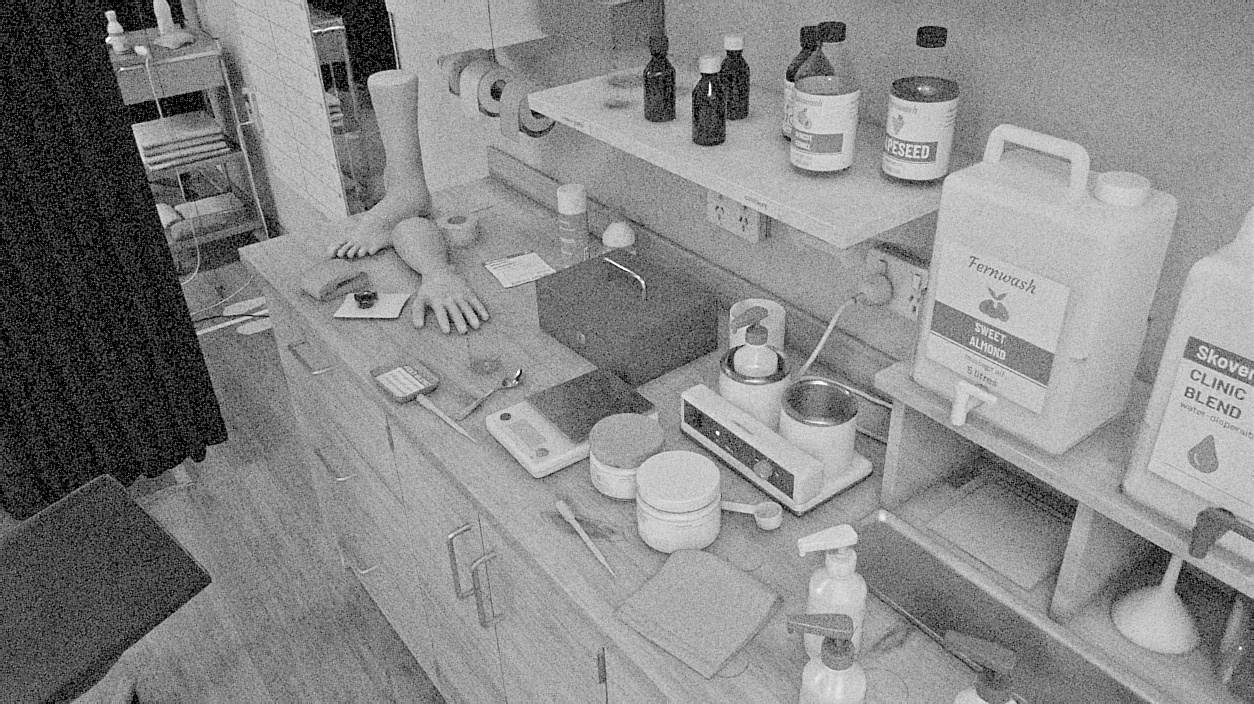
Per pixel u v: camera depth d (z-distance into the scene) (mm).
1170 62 985
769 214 1125
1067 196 922
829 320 1525
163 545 1704
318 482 2285
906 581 1151
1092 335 922
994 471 1317
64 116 1778
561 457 1339
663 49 1304
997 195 945
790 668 1055
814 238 1489
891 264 1337
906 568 1168
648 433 1292
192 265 3986
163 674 2222
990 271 970
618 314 1520
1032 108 1124
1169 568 1046
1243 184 969
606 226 1935
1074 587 1061
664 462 1223
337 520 2258
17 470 1943
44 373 1891
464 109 1954
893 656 1063
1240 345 802
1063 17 1058
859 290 1352
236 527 2632
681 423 1399
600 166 1908
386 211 1977
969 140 1207
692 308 1527
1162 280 1069
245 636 2308
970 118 1195
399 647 2262
